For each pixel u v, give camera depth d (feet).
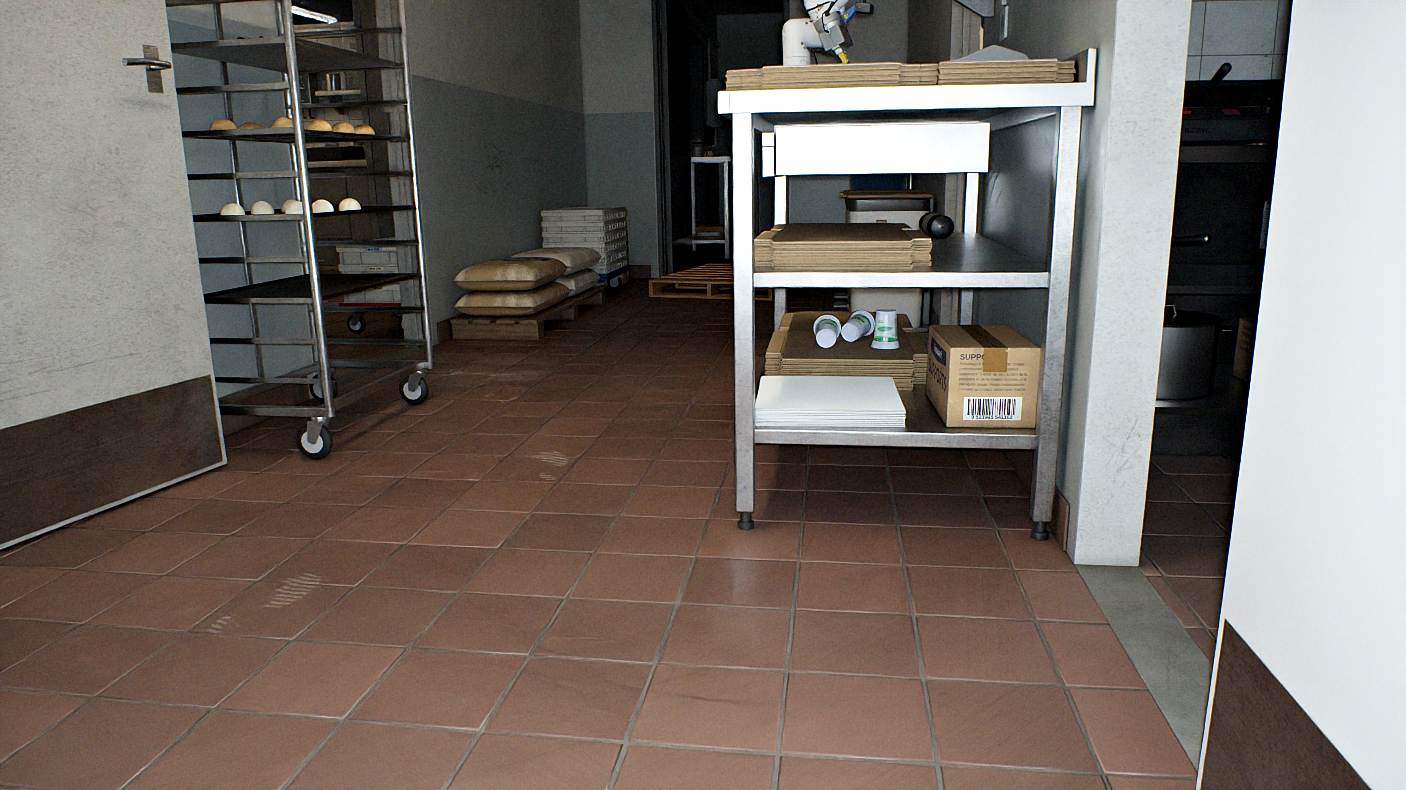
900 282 5.902
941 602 5.253
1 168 5.986
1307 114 2.590
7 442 6.132
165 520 6.731
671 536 6.299
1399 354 2.147
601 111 21.493
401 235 13.224
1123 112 5.070
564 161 20.142
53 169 6.333
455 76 14.290
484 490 7.292
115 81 6.745
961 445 6.093
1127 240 5.225
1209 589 5.332
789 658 4.688
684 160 23.795
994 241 8.812
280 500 7.130
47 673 4.597
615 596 5.413
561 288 15.446
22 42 6.058
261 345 9.535
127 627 5.096
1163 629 4.874
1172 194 5.133
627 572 5.741
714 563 5.851
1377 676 2.204
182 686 4.476
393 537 6.350
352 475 7.716
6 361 6.099
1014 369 6.079
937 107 5.511
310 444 8.117
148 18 6.972
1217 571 5.565
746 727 4.098
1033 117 6.813
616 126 21.526
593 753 3.922
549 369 11.885
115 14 6.703
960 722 4.097
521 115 17.335
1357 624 2.300
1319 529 2.499
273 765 3.858
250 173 7.668
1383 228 2.217
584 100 21.489
